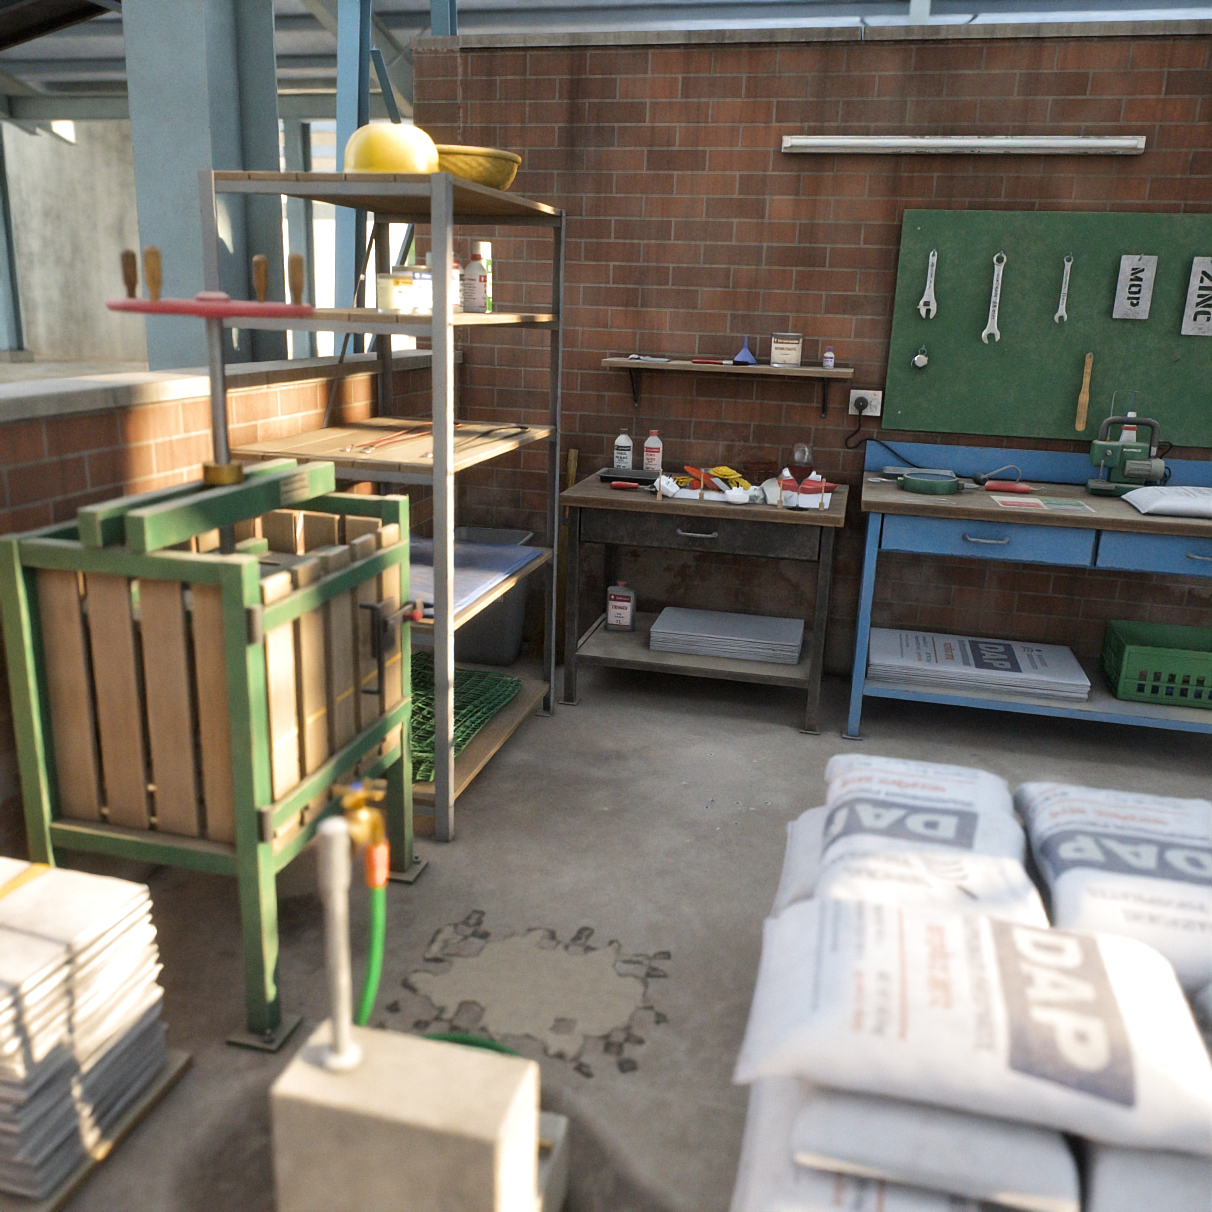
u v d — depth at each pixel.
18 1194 1.769
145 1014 1.995
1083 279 3.900
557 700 4.131
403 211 3.547
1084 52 3.752
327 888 1.452
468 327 4.521
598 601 4.689
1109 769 3.677
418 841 3.031
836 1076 1.454
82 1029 1.846
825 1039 1.452
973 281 3.988
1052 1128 1.485
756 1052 1.488
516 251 4.394
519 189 4.329
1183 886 1.815
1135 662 3.715
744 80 4.032
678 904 2.760
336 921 1.471
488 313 3.339
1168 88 3.720
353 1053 1.536
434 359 2.686
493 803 3.274
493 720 3.595
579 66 4.158
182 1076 2.095
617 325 4.372
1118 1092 1.375
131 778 2.173
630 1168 1.914
